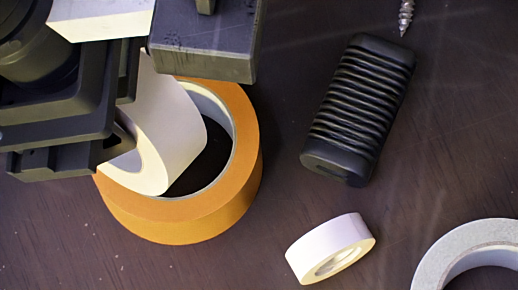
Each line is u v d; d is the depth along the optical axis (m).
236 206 0.849
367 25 0.919
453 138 0.890
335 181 0.882
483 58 0.908
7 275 0.868
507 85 0.901
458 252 0.814
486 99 0.898
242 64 0.584
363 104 0.866
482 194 0.876
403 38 0.915
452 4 0.923
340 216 0.821
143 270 0.866
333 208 0.876
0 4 0.602
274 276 0.862
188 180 0.886
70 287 0.864
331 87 0.877
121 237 0.874
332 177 0.878
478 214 0.872
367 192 0.879
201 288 0.861
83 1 0.618
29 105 0.647
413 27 0.918
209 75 0.601
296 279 0.861
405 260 0.863
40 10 0.623
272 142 0.893
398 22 0.919
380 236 0.869
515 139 0.888
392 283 0.858
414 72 0.893
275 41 0.917
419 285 0.808
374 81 0.869
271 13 0.925
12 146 0.669
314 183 0.882
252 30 0.580
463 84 0.902
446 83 0.903
